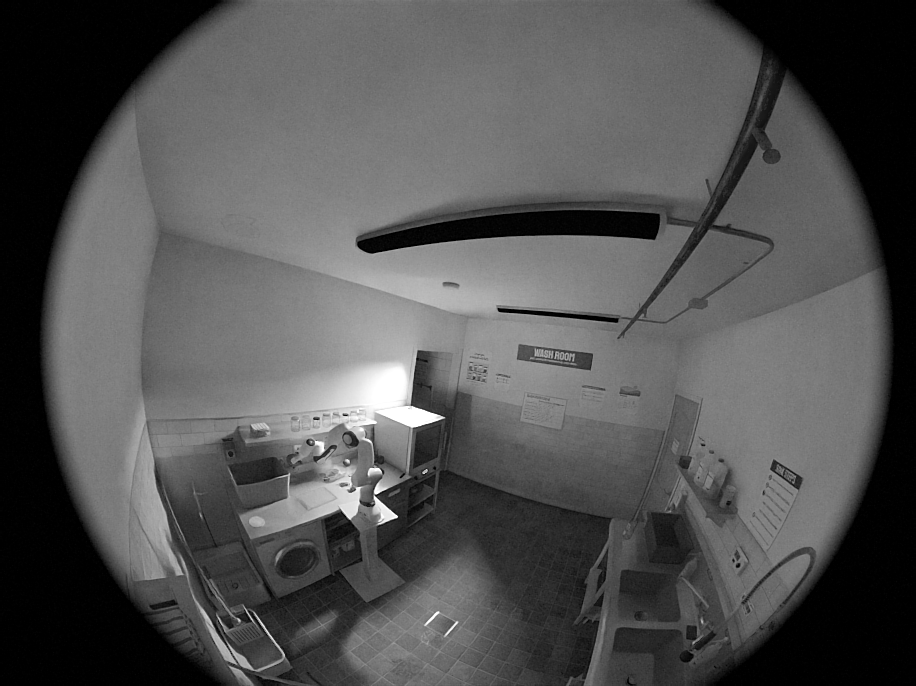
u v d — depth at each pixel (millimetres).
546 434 3379
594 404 3095
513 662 742
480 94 293
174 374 885
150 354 717
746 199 275
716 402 1375
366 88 270
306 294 1799
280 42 108
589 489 2962
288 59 152
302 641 592
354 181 605
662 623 453
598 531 2453
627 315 1900
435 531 2441
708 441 1351
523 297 1997
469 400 4026
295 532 1191
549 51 176
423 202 732
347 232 1014
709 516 753
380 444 2527
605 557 1921
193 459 946
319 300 1919
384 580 1519
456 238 871
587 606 1070
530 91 269
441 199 705
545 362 3482
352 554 1717
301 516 1251
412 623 1095
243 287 1312
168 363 844
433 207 762
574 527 2604
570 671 568
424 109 339
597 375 3113
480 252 1146
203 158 314
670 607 579
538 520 2810
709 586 473
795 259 304
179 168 296
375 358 2576
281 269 1561
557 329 3436
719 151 215
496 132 392
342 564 1542
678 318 1557
